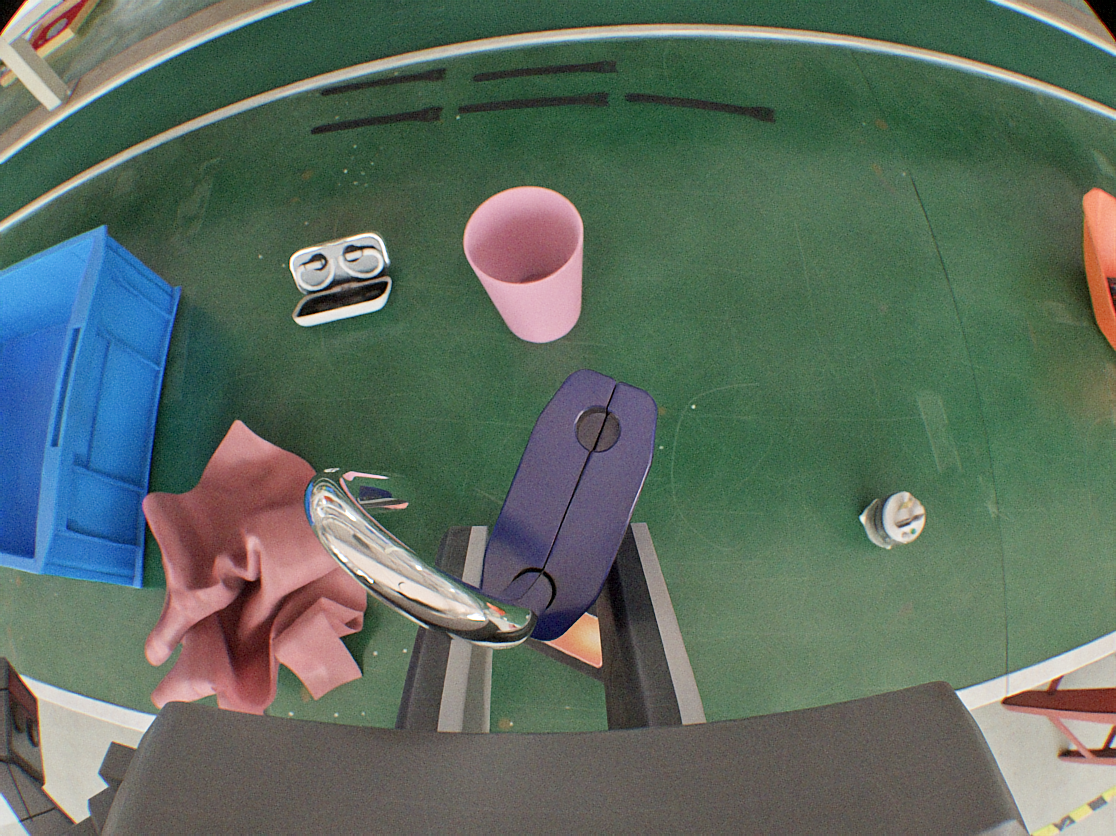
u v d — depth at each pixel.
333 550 0.059
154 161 0.614
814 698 0.408
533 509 0.094
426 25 0.611
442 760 0.054
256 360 0.518
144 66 0.681
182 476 0.500
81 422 0.408
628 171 0.527
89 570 0.409
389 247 0.531
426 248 0.526
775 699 0.412
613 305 0.496
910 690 0.058
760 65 0.551
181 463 0.503
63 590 0.486
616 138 0.538
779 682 0.415
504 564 0.094
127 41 0.738
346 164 0.563
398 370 0.500
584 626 0.416
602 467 0.094
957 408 0.447
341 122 0.579
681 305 0.491
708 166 0.522
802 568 0.433
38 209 0.644
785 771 0.051
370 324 0.514
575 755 0.055
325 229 0.545
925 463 0.440
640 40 0.572
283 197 0.563
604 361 0.485
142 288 0.486
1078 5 0.589
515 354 0.494
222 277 0.547
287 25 0.652
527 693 0.431
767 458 0.455
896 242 0.488
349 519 0.060
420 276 0.520
